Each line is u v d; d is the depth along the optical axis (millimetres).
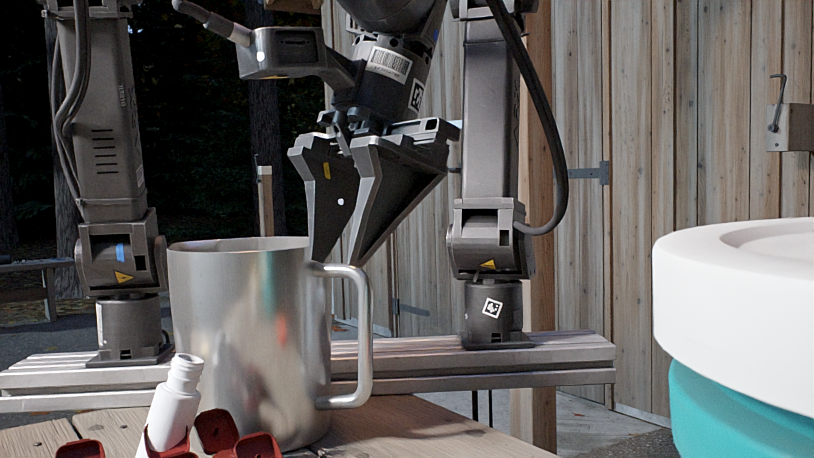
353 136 496
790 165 2361
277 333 569
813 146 2201
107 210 685
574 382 740
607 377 742
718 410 170
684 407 184
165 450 524
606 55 2939
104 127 662
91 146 665
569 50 3126
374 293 4690
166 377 717
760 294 142
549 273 1874
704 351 161
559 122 3208
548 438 1907
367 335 573
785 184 2380
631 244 2926
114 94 655
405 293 4379
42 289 5575
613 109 2950
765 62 2405
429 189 474
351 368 726
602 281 3069
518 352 734
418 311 4267
